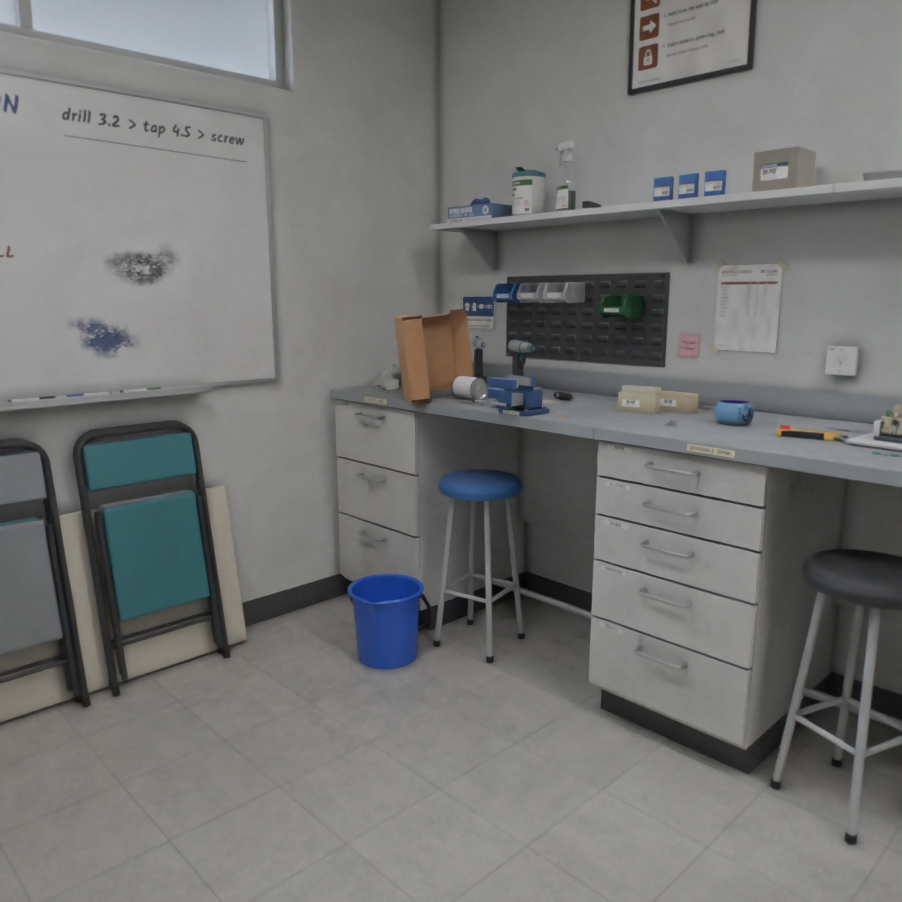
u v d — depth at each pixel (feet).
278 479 9.952
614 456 7.066
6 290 7.396
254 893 5.413
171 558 8.485
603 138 9.043
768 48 7.532
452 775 6.787
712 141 8.089
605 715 7.766
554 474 10.114
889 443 6.025
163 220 8.366
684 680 6.857
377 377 10.853
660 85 8.379
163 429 8.556
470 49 10.330
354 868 5.661
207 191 8.666
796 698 6.356
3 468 7.402
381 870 5.642
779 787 6.556
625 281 9.110
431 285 11.310
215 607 8.839
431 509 9.461
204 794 6.513
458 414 8.397
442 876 5.582
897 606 5.525
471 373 9.488
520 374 9.633
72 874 5.576
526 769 6.872
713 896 5.374
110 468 8.108
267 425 9.720
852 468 5.491
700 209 7.880
